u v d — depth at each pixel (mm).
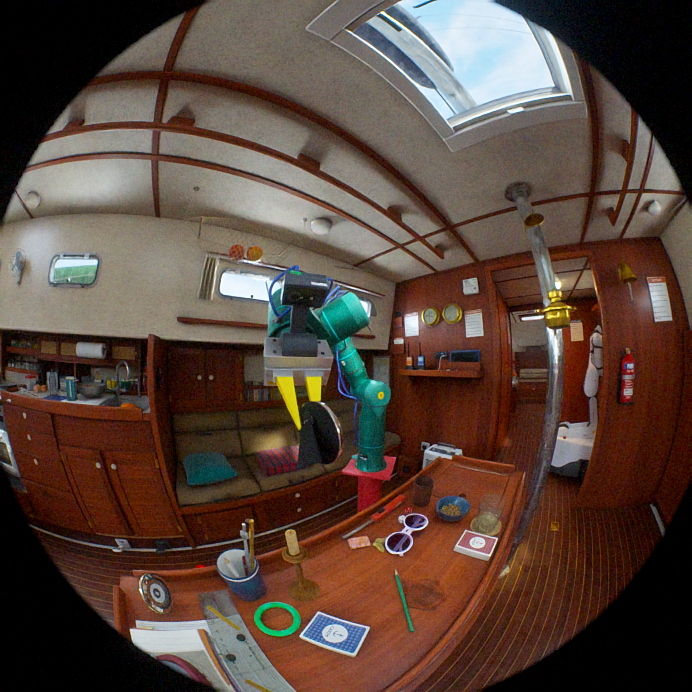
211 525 733
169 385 1089
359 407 2236
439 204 852
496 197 694
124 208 507
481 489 493
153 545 437
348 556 305
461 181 660
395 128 453
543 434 536
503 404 1959
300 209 937
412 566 258
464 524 358
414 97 296
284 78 239
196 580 143
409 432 1865
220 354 1369
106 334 612
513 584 318
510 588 303
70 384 374
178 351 1154
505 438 2243
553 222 694
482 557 224
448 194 765
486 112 277
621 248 450
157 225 716
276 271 1275
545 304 570
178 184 553
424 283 1828
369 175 708
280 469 1166
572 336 1826
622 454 389
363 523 425
